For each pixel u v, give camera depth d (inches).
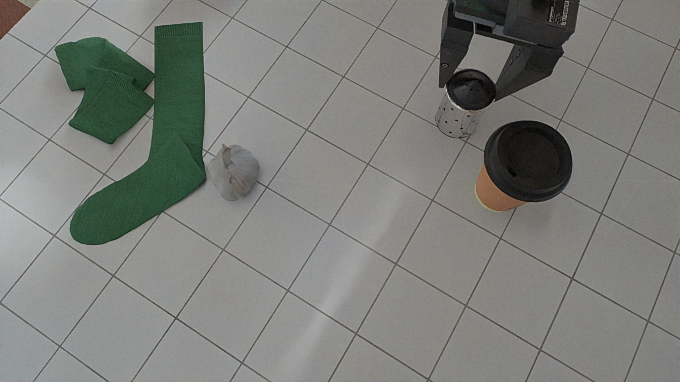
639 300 19.42
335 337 18.98
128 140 21.75
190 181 20.67
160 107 22.18
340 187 21.00
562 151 16.67
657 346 18.85
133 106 22.11
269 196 20.88
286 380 18.47
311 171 21.25
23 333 19.05
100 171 21.27
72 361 18.71
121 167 21.33
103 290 19.59
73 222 20.43
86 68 21.96
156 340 18.96
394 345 18.88
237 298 19.48
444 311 19.29
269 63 23.04
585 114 22.13
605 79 22.72
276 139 21.75
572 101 22.35
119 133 21.59
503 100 22.37
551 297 19.46
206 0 24.24
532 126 16.96
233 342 18.93
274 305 19.38
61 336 19.01
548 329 19.06
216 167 19.51
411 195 20.88
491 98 19.20
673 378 18.47
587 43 23.37
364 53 23.21
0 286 19.65
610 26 23.68
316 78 22.77
